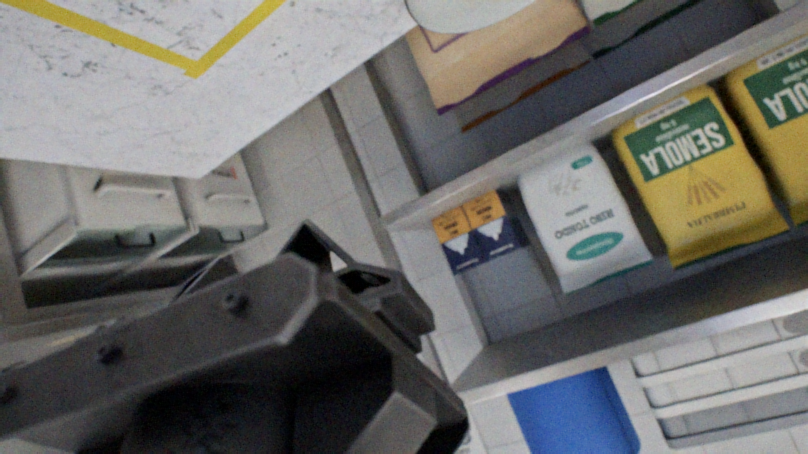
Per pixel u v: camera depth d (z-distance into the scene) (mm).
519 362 971
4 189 1150
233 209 1495
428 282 1465
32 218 1089
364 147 1567
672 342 754
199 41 502
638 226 1191
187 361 80
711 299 833
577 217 947
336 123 1051
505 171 911
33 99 485
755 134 813
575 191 949
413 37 1017
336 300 81
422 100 1467
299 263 83
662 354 789
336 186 1620
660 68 1163
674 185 856
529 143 858
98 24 425
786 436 1051
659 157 867
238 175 1593
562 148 913
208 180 1448
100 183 1104
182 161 755
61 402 91
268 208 1764
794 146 771
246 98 650
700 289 941
